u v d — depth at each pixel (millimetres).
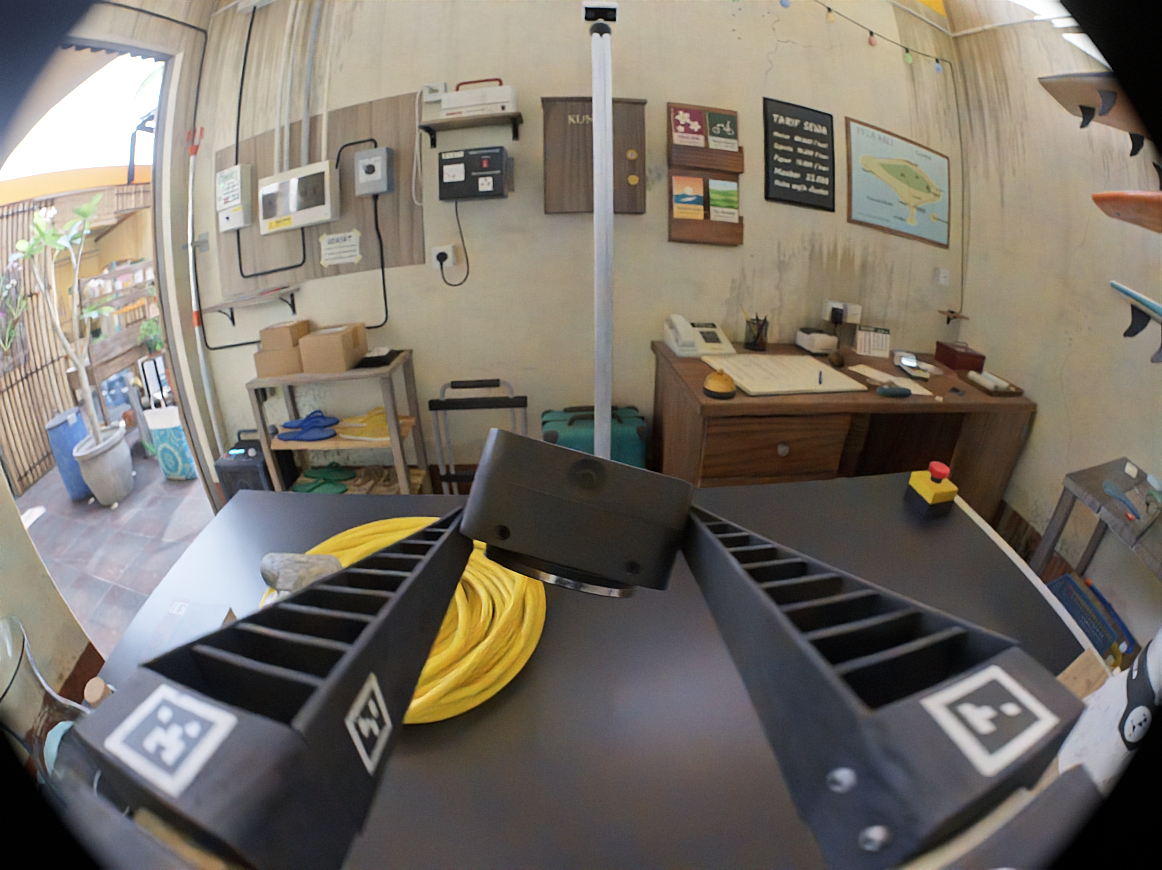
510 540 135
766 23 1061
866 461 1742
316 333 1318
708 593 121
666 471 1489
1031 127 761
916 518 592
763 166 1319
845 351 1528
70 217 1872
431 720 342
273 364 1309
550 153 1210
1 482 403
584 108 1150
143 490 1967
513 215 1379
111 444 1729
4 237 1011
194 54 843
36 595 474
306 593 86
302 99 1112
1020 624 344
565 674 406
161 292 1208
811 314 1550
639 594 507
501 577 497
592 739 337
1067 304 882
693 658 417
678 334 1390
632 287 1497
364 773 56
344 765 51
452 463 1594
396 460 1429
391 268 1423
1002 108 873
